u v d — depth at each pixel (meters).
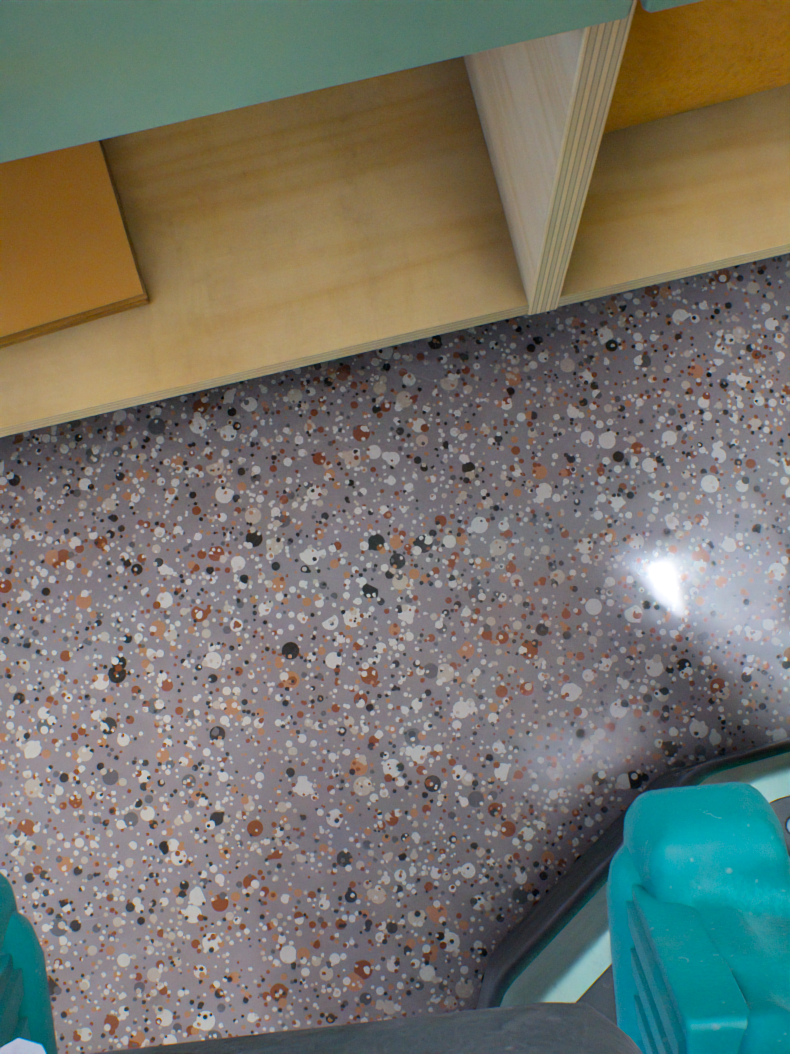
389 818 0.864
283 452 0.904
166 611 0.889
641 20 0.727
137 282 0.796
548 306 0.812
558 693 0.874
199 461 0.905
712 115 0.820
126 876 0.862
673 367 0.907
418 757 0.870
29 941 0.151
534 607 0.883
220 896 0.859
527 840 0.859
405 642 0.882
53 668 0.885
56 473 0.906
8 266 0.800
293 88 0.459
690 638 0.877
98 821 0.868
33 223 0.803
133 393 0.801
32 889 0.863
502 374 0.909
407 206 0.816
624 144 0.818
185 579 0.892
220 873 0.861
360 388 0.910
